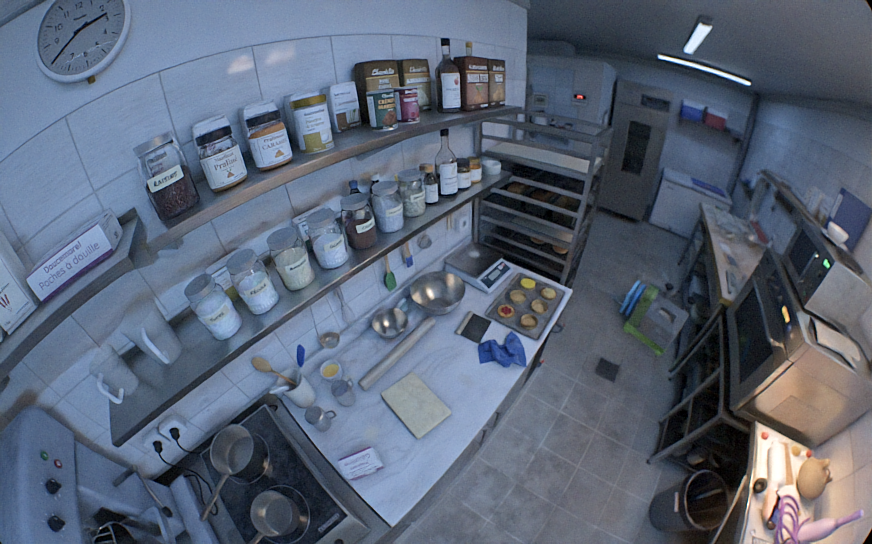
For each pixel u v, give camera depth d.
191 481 0.667
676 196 3.105
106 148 0.333
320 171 0.840
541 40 2.743
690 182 2.925
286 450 0.756
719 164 2.784
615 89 3.025
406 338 1.198
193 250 0.608
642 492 1.143
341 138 0.669
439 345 1.214
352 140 0.630
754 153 2.054
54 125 0.200
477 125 1.316
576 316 2.394
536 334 1.215
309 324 1.046
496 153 1.391
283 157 0.509
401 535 1.169
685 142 3.044
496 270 1.508
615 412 1.634
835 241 0.437
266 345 0.912
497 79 0.957
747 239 1.593
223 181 0.434
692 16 0.754
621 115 2.925
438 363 1.141
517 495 1.316
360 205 0.758
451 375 1.092
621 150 3.187
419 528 1.203
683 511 0.743
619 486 1.222
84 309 0.374
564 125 2.880
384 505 0.702
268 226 0.774
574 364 2.009
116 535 0.251
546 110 2.919
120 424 0.349
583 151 2.904
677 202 3.133
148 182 0.321
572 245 1.318
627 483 1.222
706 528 0.607
